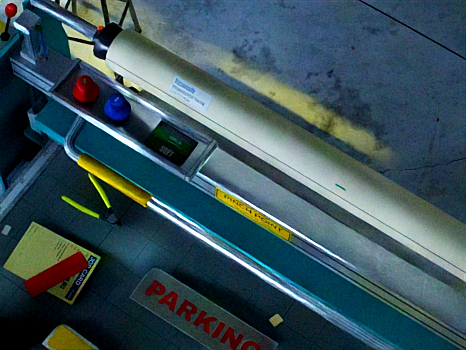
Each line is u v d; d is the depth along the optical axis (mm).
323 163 2045
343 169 2038
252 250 2295
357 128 3739
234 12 3968
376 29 3968
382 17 3999
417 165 3677
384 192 2018
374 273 2075
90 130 2423
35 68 2273
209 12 3961
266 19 3960
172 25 3920
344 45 3920
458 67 3903
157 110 2209
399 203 2008
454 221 2004
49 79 2261
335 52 3901
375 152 3693
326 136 3714
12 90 2402
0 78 2313
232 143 2648
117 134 2174
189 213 2331
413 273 2079
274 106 3765
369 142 3712
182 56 3851
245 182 2161
